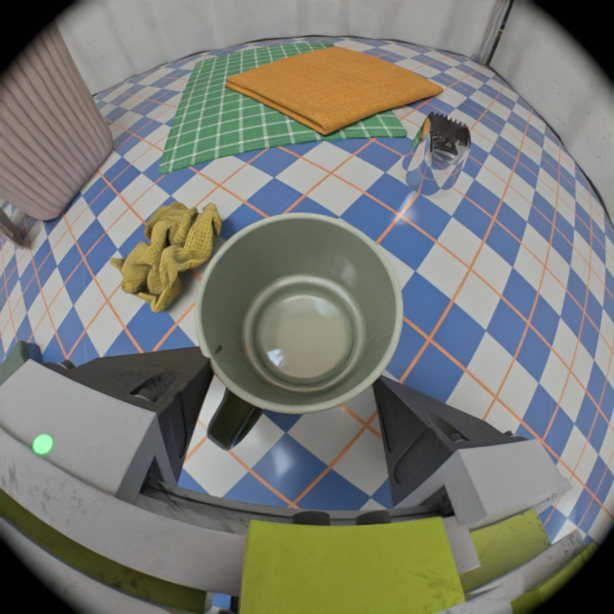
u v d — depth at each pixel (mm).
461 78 307
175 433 60
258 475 148
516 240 193
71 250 212
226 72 309
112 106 325
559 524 105
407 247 193
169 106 287
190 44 357
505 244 192
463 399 156
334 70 272
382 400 104
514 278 182
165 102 294
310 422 158
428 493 55
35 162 153
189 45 358
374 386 114
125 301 189
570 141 237
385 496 139
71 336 182
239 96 273
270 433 156
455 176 182
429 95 258
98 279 198
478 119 257
